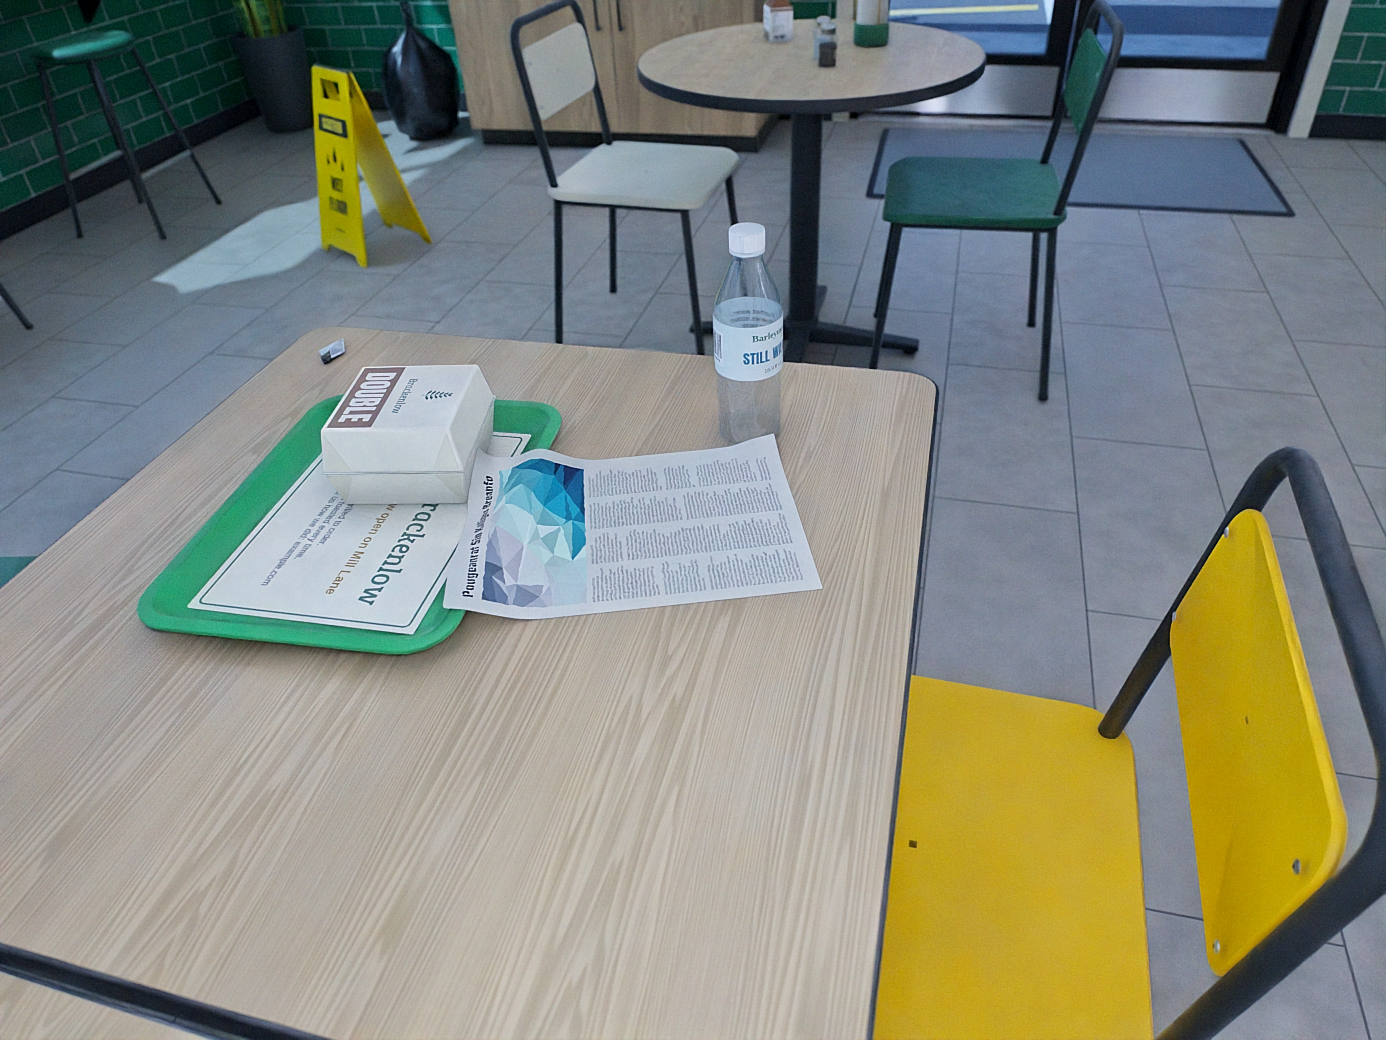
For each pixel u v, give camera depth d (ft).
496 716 2.164
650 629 2.363
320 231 10.941
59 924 1.798
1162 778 4.805
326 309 9.730
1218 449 7.049
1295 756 1.968
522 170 12.980
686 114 12.741
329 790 2.021
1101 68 6.337
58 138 11.150
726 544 2.607
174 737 2.155
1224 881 2.112
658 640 2.331
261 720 2.185
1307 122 12.564
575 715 2.155
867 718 2.109
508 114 13.375
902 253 10.155
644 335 8.924
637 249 10.576
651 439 3.042
